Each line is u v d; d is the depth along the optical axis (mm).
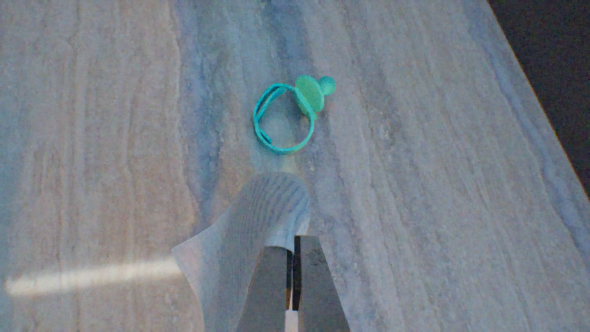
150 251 307
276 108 391
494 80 486
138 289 294
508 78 494
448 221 385
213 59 398
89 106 345
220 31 415
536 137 462
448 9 523
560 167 452
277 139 377
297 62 422
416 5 510
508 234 395
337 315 124
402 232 368
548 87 476
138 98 359
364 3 487
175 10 412
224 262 277
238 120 375
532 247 396
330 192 367
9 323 267
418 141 417
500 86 484
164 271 304
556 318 369
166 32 397
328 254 341
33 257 286
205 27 412
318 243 164
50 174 313
